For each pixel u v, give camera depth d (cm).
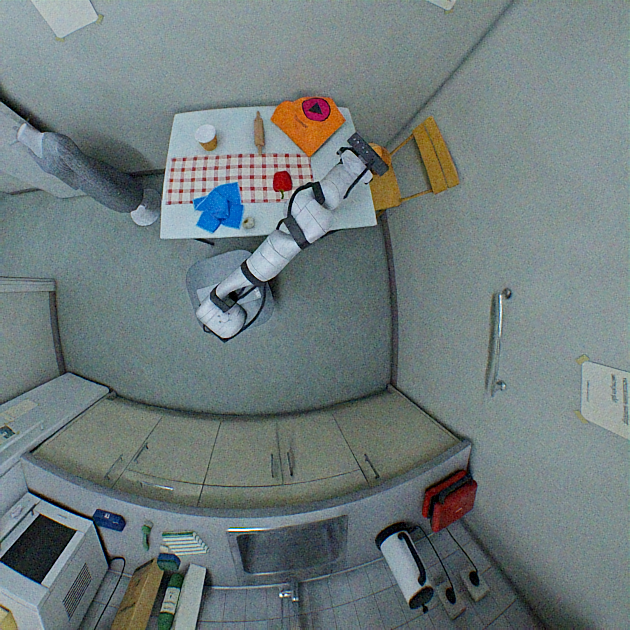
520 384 26.1
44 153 51.0
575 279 19.8
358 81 82.8
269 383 116.9
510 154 47.4
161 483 33.1
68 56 44.5
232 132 90.0
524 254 41.1
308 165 86.5
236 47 64.1
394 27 53.0
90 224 142.8
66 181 79.8
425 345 91.3
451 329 74.1
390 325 132.4
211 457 56.9
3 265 114.3
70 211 144.3
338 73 78.7
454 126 76.6
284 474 46.9
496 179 56.0
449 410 53.0
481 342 52.4
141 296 130.3
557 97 23.0
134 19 43.2
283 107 85.9
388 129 120.9
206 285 109.9
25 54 32.6
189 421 87.4
